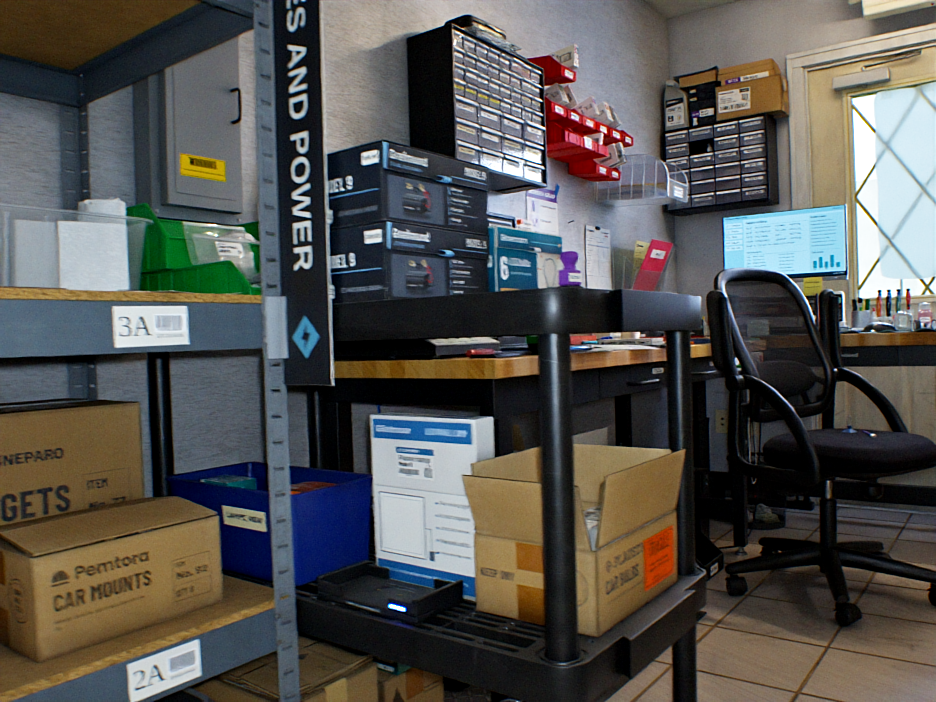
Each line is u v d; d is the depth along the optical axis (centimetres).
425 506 116.1
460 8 249.8
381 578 118.8
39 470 113.4
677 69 388.4
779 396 225.9
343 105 207.3
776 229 331.3
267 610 110.4
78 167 148.6
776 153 358.6
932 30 318.0
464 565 111.9
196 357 170.4
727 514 284.1
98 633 95.4
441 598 105.9
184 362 168.0
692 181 370.0
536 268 129.9
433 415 118.2
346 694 131.0
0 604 94.6
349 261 106.0
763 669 185.0
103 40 131.8
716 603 232.6
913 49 325.1
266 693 123.1
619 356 190.0
